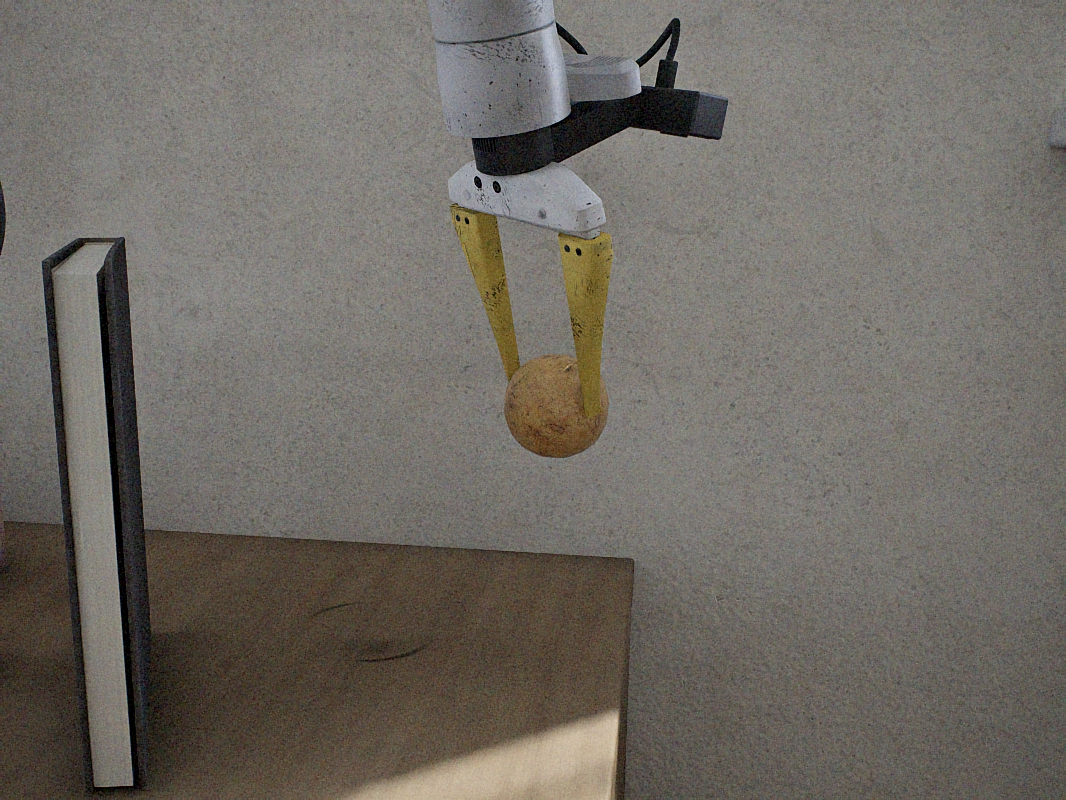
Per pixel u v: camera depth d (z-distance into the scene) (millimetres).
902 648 913
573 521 928
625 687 837
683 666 943
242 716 641
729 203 854
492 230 683
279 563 898
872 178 835
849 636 917
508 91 573
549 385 674
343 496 951
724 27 826
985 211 830
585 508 924
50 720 633
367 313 912
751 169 846
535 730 630
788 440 888
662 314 879
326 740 615
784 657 929
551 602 824
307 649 734
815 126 833
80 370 512
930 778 934
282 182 898
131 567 534
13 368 967
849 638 917
